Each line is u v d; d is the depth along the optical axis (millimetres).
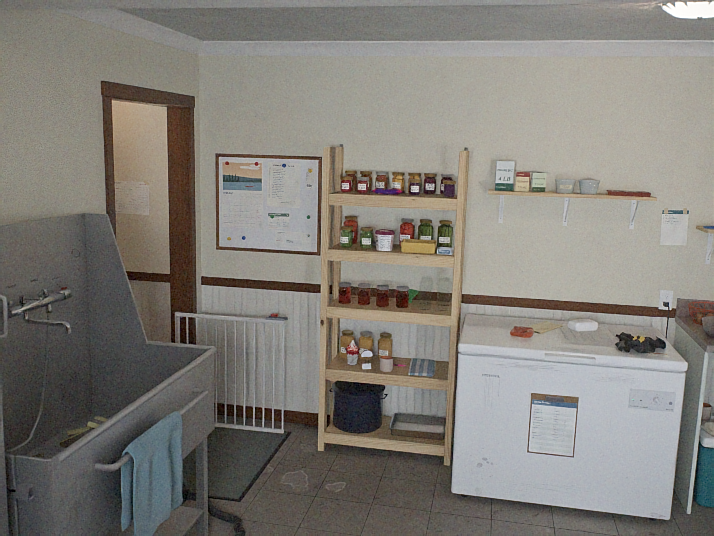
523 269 4141
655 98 3847
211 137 4395
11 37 2690
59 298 2851
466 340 3572
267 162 4338
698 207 3894
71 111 3088
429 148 4136
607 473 3470
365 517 3456
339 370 4082
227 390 4659
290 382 4558
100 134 3320
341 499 3624
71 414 3095
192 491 3652
